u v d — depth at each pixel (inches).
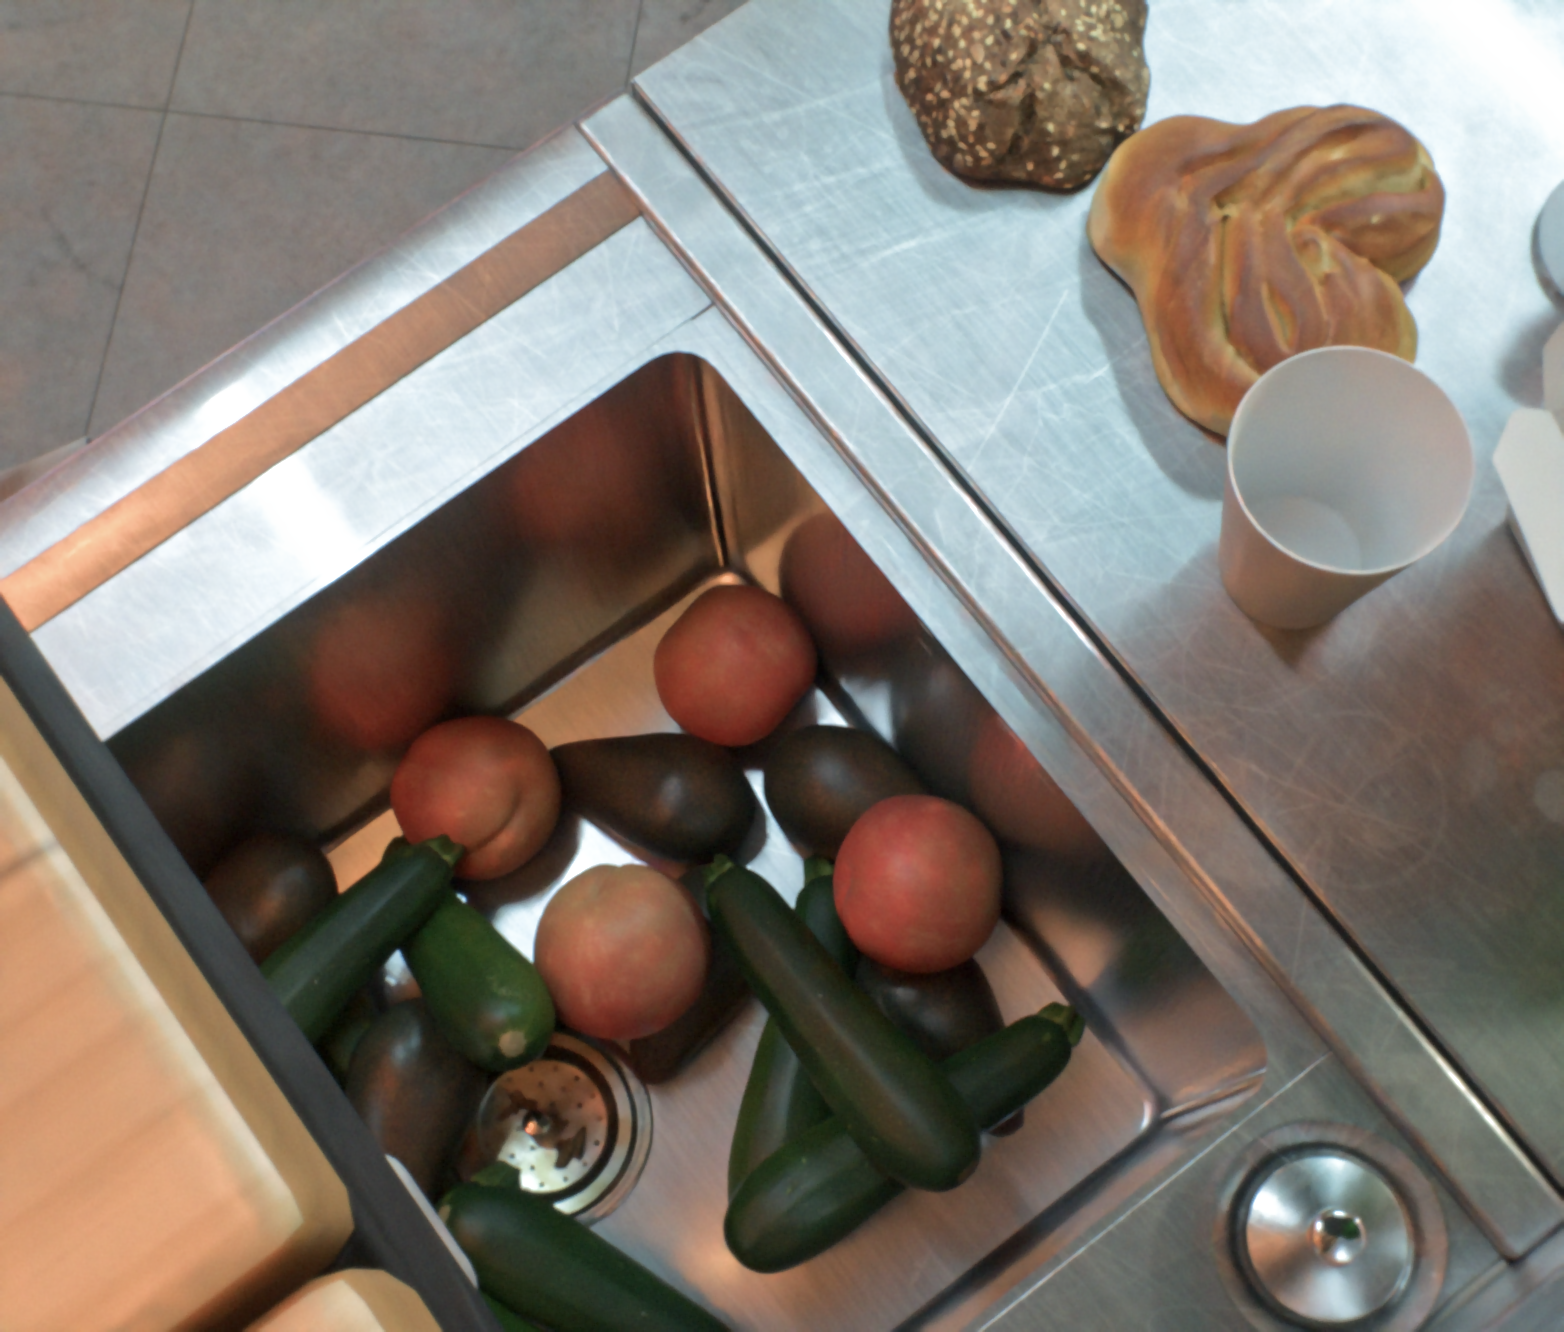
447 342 35.57
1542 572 28.53
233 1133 5.91
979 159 35.04
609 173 36.02
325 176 73.81
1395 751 32.71
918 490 34.19
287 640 35.63
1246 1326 30.80
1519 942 31.84
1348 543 33.45
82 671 34.22
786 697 42.45
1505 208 35.19
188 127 74.55
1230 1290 30.60
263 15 75.70
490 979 38.14
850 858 39.82
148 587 34.58
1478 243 35.03
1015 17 34.54
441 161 73.81
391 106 74.48
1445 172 35.42
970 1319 33.66
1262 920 32.07
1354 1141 31.24
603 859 44.27
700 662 42.10
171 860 7.51
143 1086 5.93
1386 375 30.12
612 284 35.79
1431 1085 31.30
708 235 35.59
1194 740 32.88
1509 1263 31.00
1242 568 31.42
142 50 75.48
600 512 39.73
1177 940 33.49
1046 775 34.08
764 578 43.97
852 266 35.33
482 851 41.88
